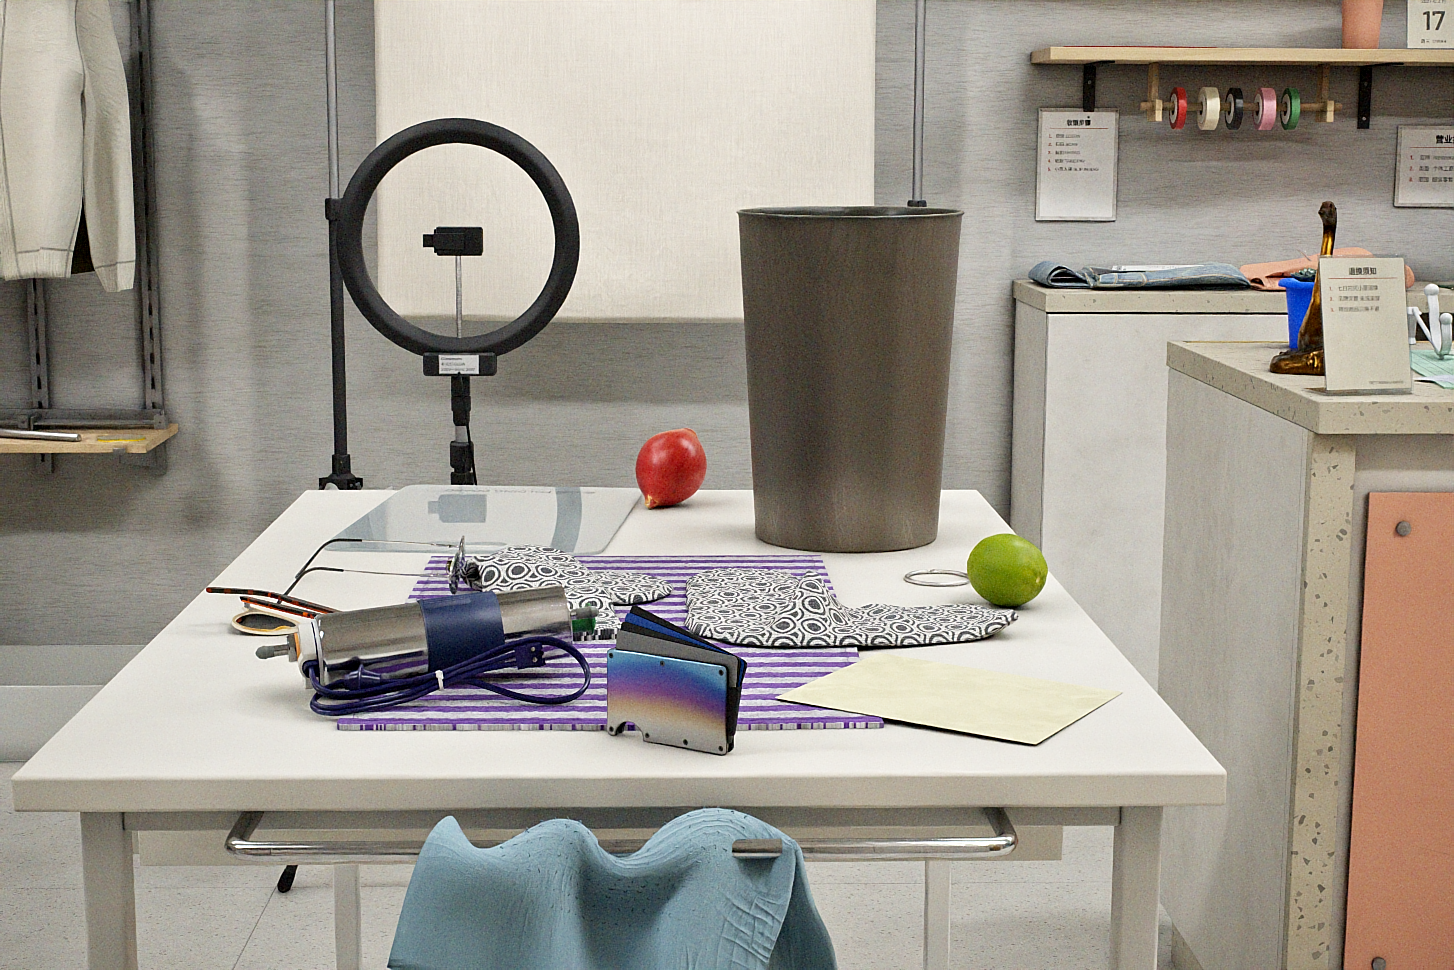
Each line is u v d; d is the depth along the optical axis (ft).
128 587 14.353
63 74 12.469
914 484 6.116
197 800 3.956
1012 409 14.345
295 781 3.956
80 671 14.238
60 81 12.466
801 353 5.953
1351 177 14.164
